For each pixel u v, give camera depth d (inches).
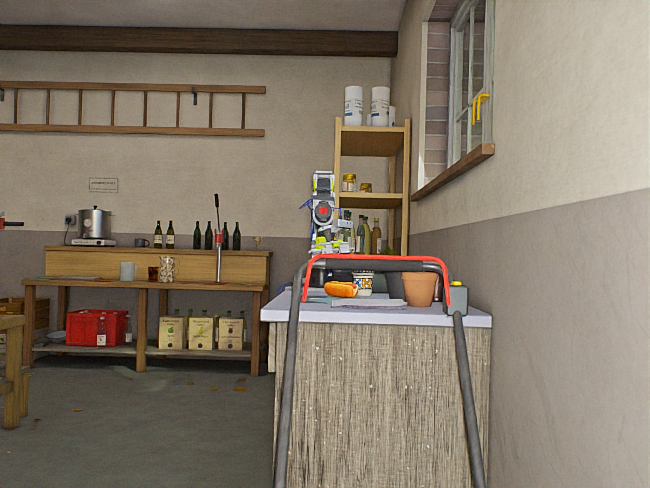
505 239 60.08
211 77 213.57
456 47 126.66
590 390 39.13
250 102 213.15
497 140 64.49
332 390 64.93
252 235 212.65
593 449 38.44
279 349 65.11
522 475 52.71
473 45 111.82
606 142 37.91
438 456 64.59
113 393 160.72
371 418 64.80
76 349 189.12
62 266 201.83
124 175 213.96
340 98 212.40
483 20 104.27
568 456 42.50
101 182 213.95
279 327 65.14
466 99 116.87
